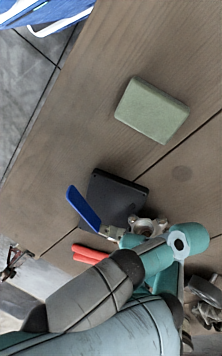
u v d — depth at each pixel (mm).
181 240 154
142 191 290
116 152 276
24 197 391
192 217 310
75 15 685
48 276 2668
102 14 190
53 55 1009
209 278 392
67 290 113
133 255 135
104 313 106
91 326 102
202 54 188
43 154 313
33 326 102
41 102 1181
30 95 1173
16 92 1184
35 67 1068
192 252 158
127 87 209
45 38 972
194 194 284
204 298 378
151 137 233
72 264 504
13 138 1401
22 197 393
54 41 970
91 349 95
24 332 100
